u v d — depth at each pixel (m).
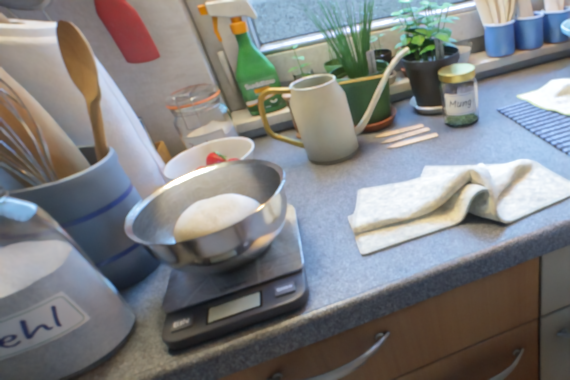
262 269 0.498
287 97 0.817
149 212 0.506
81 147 0.539
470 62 1.010
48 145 0.483
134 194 0.536
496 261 0.517
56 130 0.491
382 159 0.745
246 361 0.451
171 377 0.426
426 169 0.687
